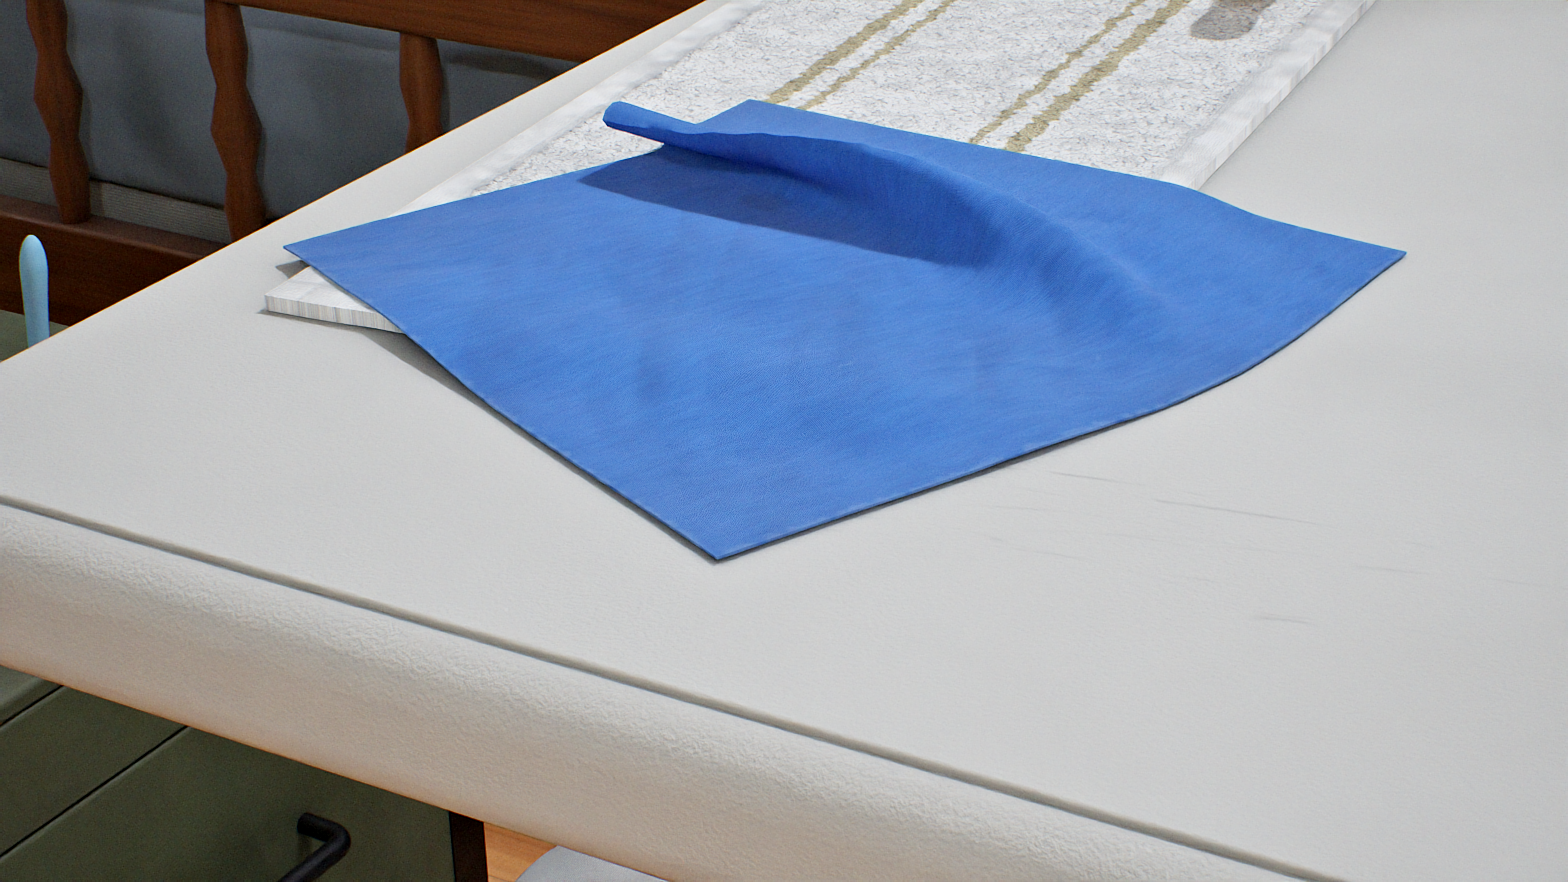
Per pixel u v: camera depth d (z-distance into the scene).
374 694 0.547
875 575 0.558
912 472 0.594
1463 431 0.609
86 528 0.589
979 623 0.540
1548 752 0.495
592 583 0.558
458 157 0.776
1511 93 0.800
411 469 0.605
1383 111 0.790
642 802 0.521
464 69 1.676
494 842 1.788
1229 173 0.750
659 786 0.517
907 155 0.692
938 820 0.491
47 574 0.586
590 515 0.584
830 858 0.502
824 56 0.832
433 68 1.633
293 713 0.561
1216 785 0.488
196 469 0.608
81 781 1.345
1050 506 0.582
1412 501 0.580
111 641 0.581
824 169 0.706
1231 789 0.487
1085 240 0.665
